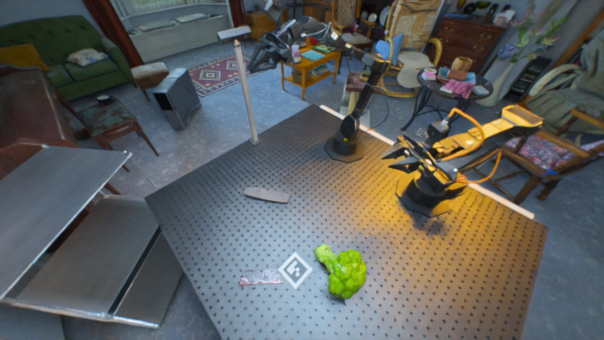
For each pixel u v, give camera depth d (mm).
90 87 2815
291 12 4854
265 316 611
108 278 970
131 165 2121
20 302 613
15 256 639
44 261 1416
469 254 723
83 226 1146
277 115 2684
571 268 1431
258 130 2481
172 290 1345
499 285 658
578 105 1750
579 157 1255
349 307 624
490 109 2734
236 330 599
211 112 2744
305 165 1009
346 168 994
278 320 604
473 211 834
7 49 2460
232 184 936
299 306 626
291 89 3131
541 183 1761
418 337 575
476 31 2603
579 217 1687
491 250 731
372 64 721
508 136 709
